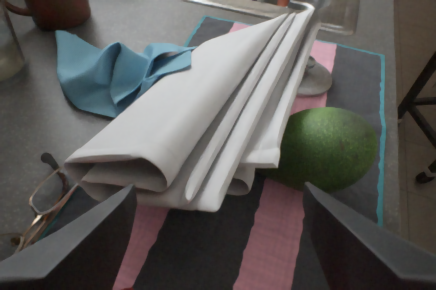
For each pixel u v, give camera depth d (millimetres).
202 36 404
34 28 409
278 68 226
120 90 322
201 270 211
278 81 241
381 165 276
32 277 68
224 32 412
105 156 178
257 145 187
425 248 1152
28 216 236
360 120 210
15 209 239
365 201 252
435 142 1240
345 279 91
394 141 297
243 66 231
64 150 278
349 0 482
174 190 173
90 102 315
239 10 449
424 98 1405
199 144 202
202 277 208
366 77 358
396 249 77
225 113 218
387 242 80
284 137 220
